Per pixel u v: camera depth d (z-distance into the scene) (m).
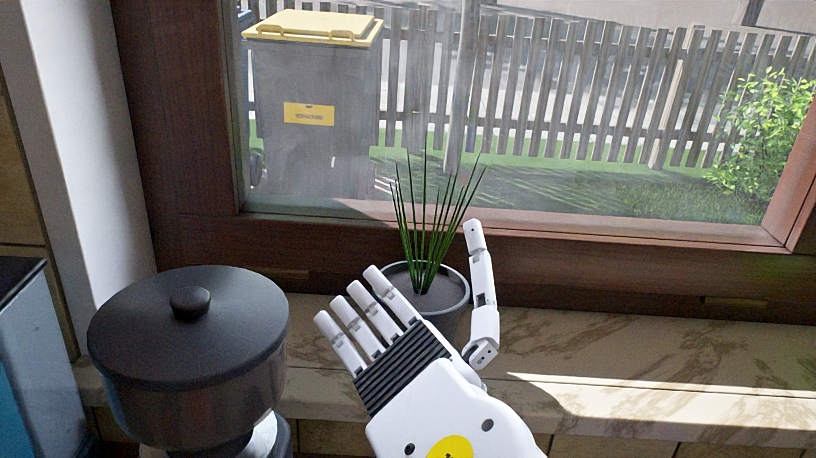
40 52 0.481
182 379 0.341
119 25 0.595
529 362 0.664
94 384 0.591
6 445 0.461
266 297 0.416
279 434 0.481
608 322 0.742
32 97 0.491
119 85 0.617
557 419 0.597
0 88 0.481
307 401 0.592
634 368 0.667
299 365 0.635
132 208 0.666
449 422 0.299
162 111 0.639
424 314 0.575
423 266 0.665
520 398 0.612
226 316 0.390
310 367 0.635
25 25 0.462
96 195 0.585
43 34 0.483
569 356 0.678
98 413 0.665
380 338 0.684
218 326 0.381
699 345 0.712
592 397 0.621
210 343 0.367
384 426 0.326
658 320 0.753
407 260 0.597
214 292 0.414
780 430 0.600
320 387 0.608
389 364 0.431
